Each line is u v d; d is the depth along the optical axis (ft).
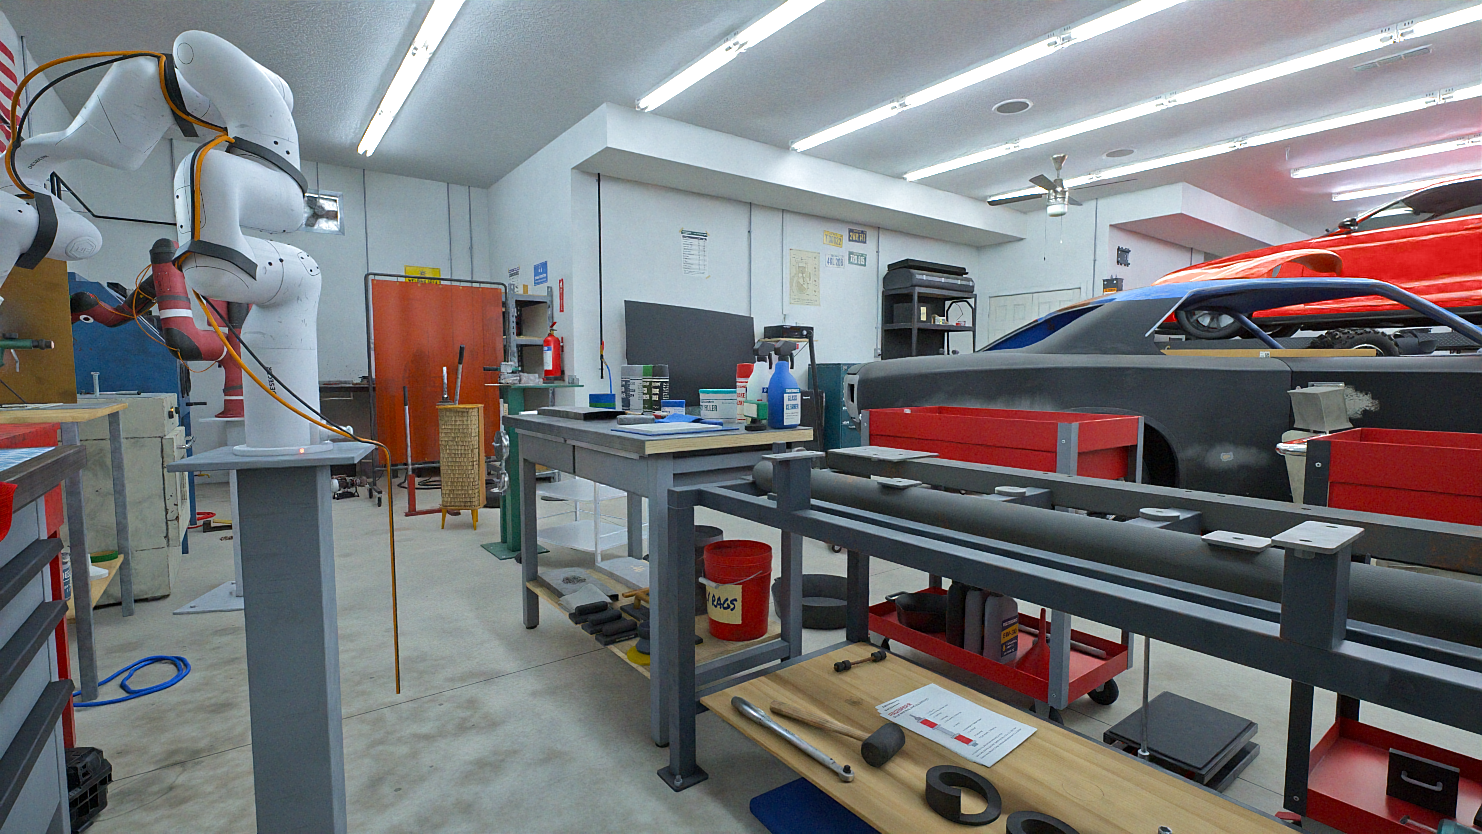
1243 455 10.786
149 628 8.769
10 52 12.520
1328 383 10.513
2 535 2.022
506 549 12.523
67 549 9.214
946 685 5.705
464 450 14.020
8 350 8.432
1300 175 22.000
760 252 22.563
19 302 8.465
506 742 6.077
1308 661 2.317
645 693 6.999
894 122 17.889
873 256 25.907
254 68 3.077
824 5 12.160
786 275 23.220
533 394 21.558
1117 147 19.895
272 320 3.177
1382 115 16.779
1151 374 10.782
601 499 10.687
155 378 11.922
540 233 20.424
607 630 6.677
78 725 6.370
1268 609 2.660
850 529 4.055
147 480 9.672
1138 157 20.828
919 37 13.328
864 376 11.726
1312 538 2.271
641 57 14.176
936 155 20.631
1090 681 6.141
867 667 6.052
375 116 17.126
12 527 3.299
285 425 3.206
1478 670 2.207
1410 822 4.173
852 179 21.769
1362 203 26.560
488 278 24.695
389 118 16.943
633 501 9.522
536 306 20.981
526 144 19.621
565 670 7.537
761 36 12.810
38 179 3.292
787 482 4.482
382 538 13.477
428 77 15.140
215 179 2.870
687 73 14.471
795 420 6.654
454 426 14.001
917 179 23.218
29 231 3.067
